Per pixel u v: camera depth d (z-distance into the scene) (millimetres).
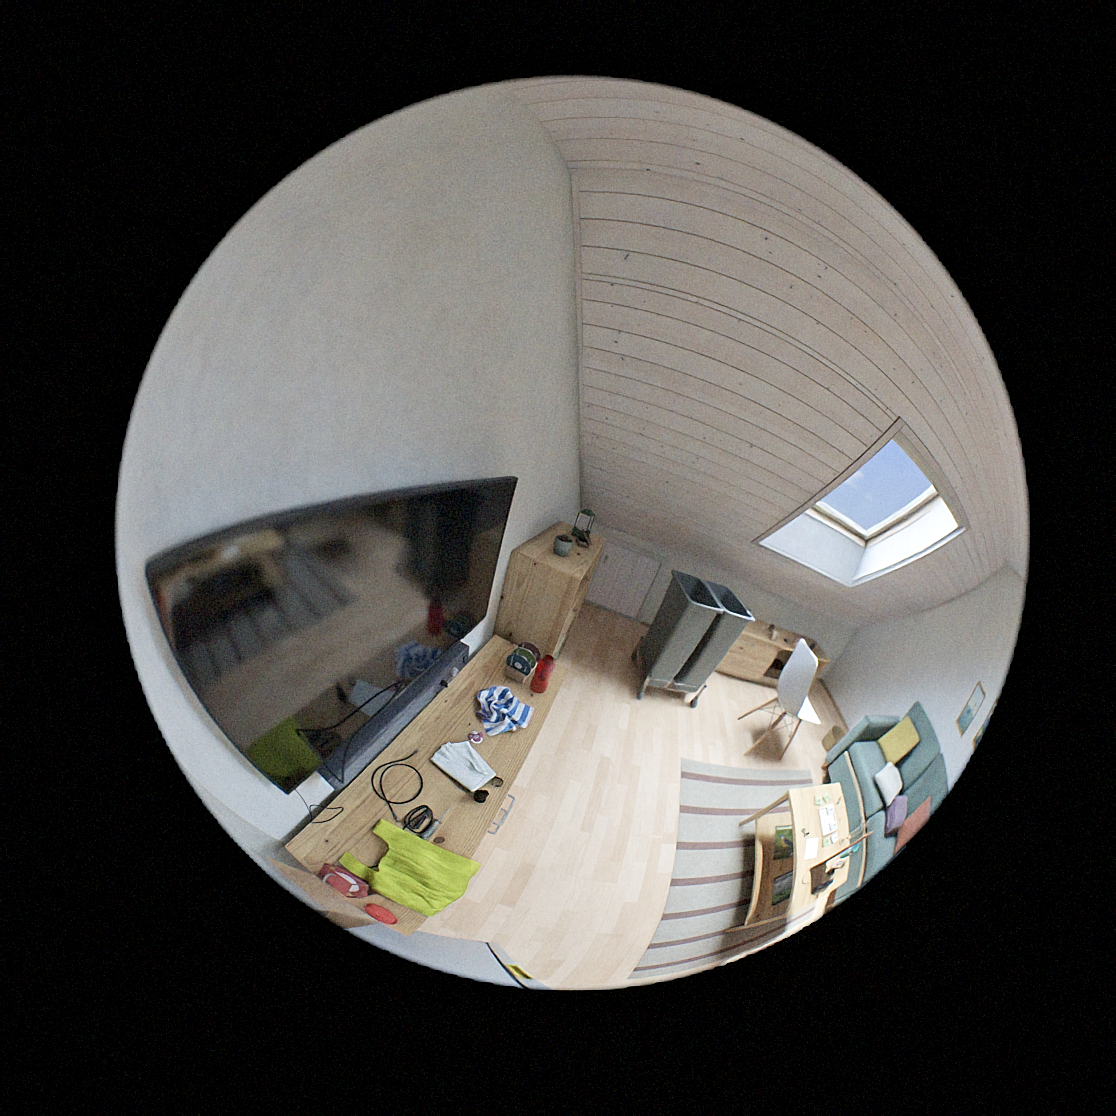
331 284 170
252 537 180
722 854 619
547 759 1214
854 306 328
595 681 1914
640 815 946
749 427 1047
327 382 265
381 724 513
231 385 109
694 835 792
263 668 195
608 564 2814
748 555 2024
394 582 485
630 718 1640
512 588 1317
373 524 391
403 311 320
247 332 90
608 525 2684
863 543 1500
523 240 440
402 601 525
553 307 739
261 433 191
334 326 223
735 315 652
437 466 603
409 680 622
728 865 524
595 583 2896
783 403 847
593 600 2946
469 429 661
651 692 1928
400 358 372
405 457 495
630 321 861
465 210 254
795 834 403
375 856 216
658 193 348
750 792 1046
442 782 581
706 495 1632
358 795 390
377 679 486
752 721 1730
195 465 88
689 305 703
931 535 721
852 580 1555
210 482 123
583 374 1204
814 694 2129
